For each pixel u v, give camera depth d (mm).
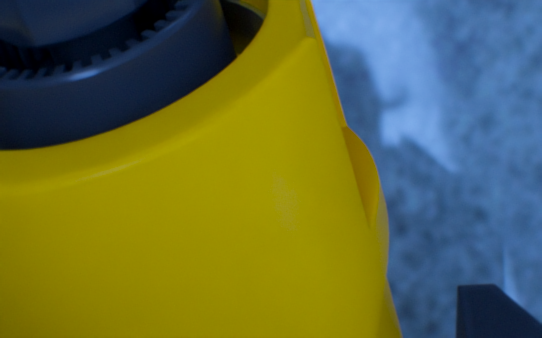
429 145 261
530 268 261
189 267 87
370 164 108
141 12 107
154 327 89
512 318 122
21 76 89
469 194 261
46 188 82
